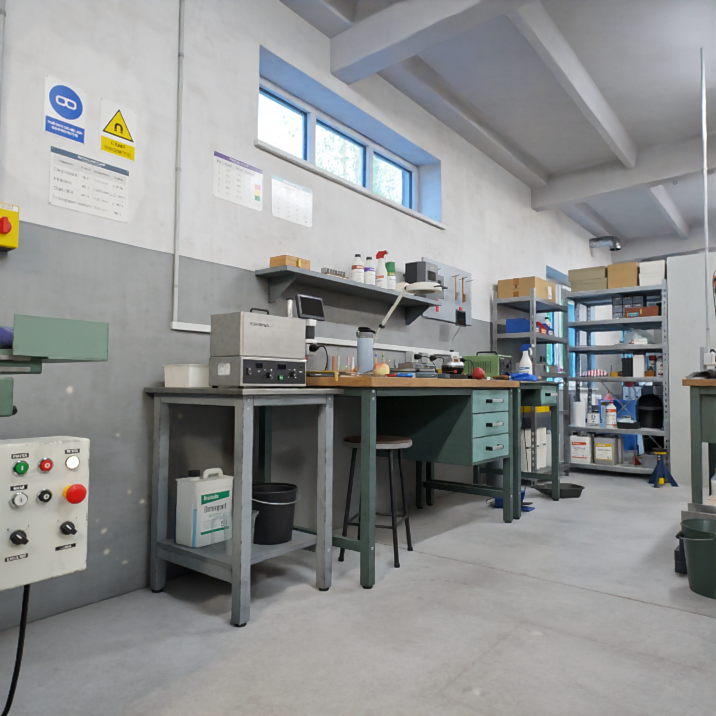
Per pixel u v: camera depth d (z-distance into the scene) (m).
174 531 2.349
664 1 3.104
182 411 2.392
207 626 1.889
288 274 2.703
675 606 2.095
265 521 2.144
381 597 2.160
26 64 1.933
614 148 4.639
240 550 1.884
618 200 6.323
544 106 4.220
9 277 1.877
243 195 2.680
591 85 3.919
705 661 1.676
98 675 1.567
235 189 2.642
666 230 7.538
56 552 1.112
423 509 3.699
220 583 2.297
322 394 2.222
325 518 2.220
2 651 1.702
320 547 2.227
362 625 1.907
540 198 5.570
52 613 1.961
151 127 2.305
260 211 2.763
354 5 3.080
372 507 2.265
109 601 2.098
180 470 2.378
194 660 1.656
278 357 2.138
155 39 2.329
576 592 2.229
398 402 3.256
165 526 2.216
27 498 1.066
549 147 4.927
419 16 2.844
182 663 1.638
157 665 1.625
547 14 3.192
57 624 1.895
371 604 2.090
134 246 2.235
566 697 1.475
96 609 2.023
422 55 3.560
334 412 3.174
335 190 3.224
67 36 2.045
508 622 1.941
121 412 2.177
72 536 1.137
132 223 2.230
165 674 1.575
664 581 2.364
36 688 1.498
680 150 4.821
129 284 2.214
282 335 2.156
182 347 2.399
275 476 2.808
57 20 2.018
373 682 1.542
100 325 1.300
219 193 2.568
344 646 1.753
